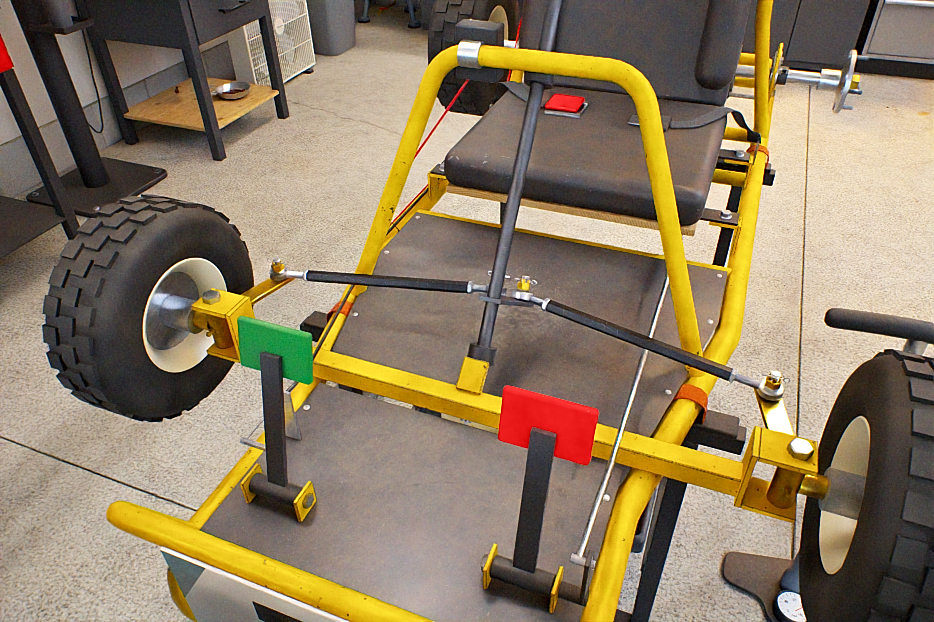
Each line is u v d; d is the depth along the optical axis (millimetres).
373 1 4641
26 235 2044
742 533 1401
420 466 711
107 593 1320
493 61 737
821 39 3259
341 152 2852
